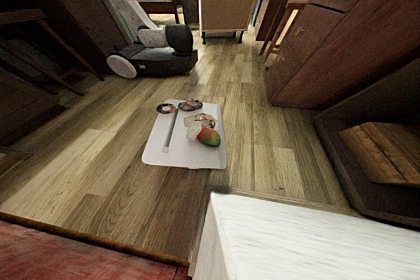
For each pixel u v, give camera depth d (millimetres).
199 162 416
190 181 445
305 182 439
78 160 504
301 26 497
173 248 331
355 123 528
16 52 519
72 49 709
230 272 61
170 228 359
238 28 1334
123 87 872
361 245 117
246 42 1544
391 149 339
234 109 704
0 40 479
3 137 531
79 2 647
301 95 593
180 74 994
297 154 512
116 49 792
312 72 472
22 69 823
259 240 92
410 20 303
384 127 382
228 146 541
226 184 437
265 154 513
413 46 350
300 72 480
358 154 413
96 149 538
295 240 103
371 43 358
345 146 453
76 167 484
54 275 232
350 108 474
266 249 80
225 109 704
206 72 1013
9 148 546
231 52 1314
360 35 345
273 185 433
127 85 890
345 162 412
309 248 92
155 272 277
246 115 670
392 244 136
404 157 315
